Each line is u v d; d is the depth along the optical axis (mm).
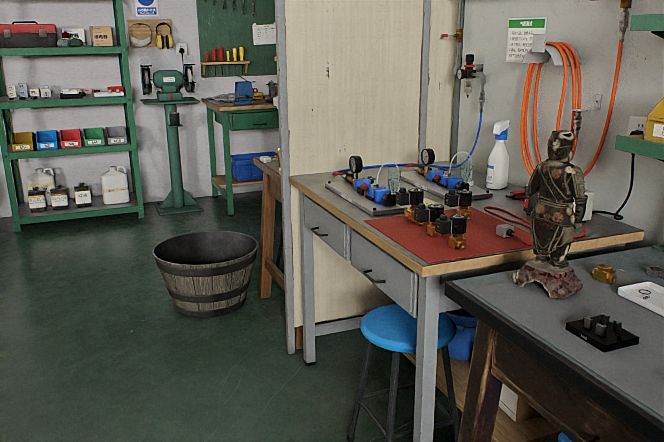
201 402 2352
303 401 2351
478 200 2039
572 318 1206
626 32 1748
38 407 2331
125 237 4235
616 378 999
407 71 2537
